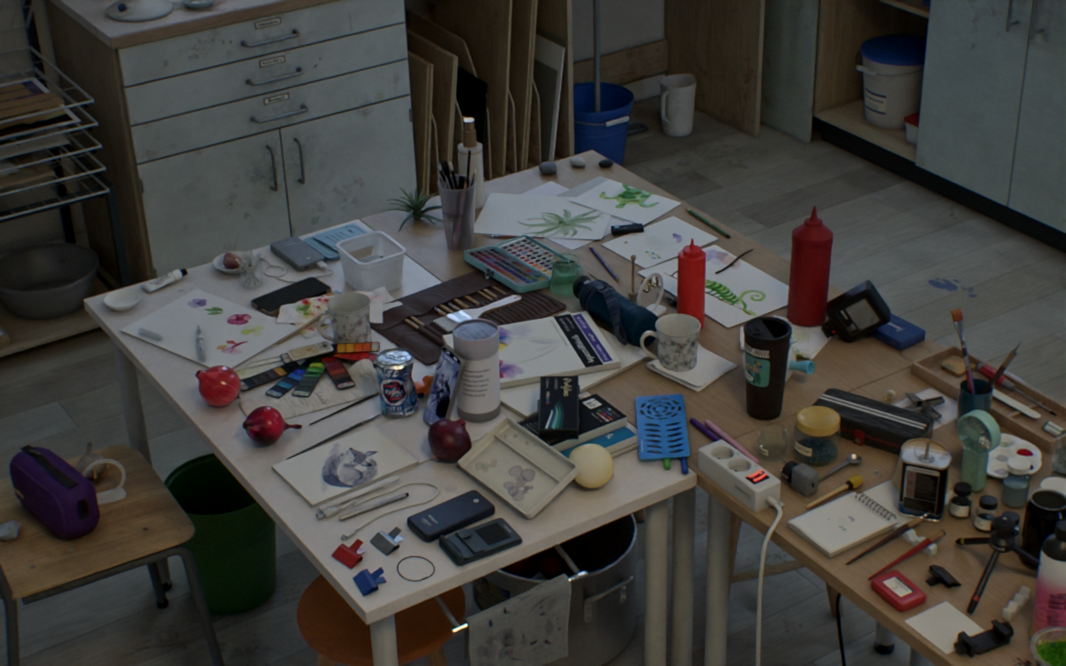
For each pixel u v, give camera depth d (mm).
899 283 5038
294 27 4805
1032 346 4695
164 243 4851
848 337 3261
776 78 6001
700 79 6197
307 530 2789
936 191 5571
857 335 3254
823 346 3263
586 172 4008
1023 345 4702
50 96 4576
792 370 3138
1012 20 4999
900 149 5602
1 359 4798
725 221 5440
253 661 3633
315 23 4837
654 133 6085
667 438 2974
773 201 5559
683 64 6260
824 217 5444
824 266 3273
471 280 3527
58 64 5033
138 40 4551
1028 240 5257
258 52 4774
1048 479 2736
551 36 5456
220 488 3850
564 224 3762
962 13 5159
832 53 5826
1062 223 5061
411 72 5247
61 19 4869
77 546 3249
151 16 4615
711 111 6196
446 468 2935
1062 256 5157
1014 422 2971
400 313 3403
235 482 3847
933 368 3171
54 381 4684
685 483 2892
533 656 2795
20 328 4814
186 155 4777
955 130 5325
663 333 3141
